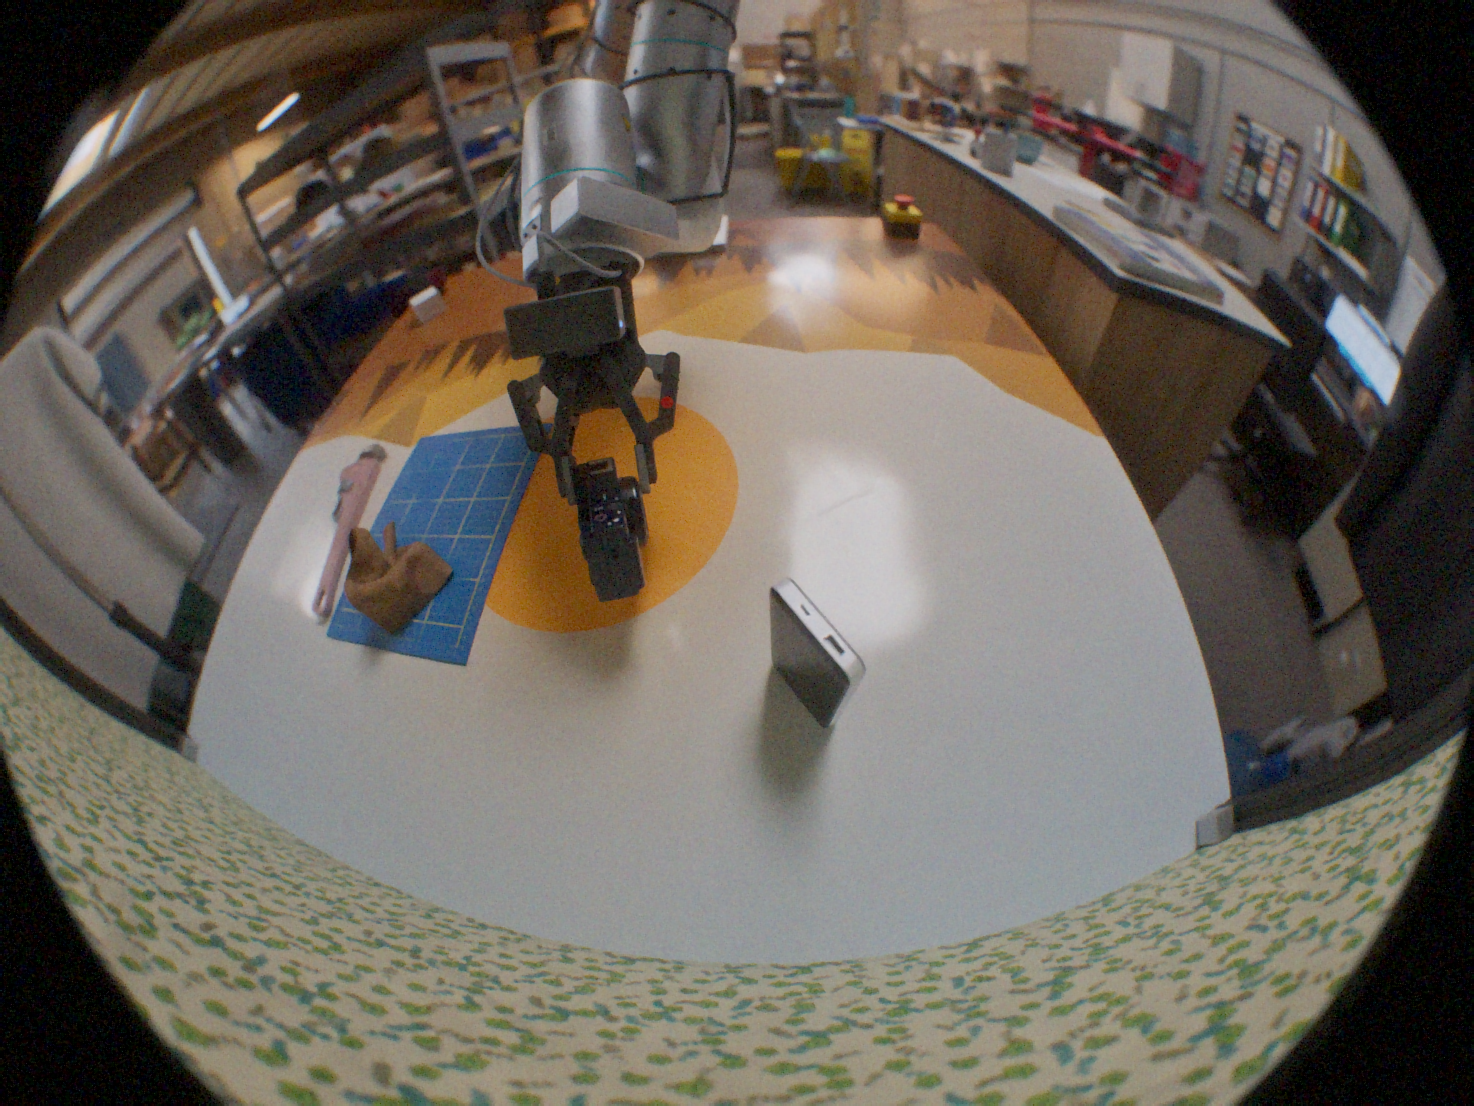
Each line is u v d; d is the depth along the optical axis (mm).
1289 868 63
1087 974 102
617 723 330
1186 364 511
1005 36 2541
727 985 184
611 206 265
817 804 286
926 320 603
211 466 2263
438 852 269
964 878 239
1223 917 75
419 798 294
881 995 152
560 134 258
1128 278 416
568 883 261
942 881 241
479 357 658
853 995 158
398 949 137
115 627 273
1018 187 658
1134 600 335
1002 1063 63
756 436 486
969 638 341
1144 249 445
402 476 511
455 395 603
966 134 1172
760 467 461
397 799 292
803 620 233
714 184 405
